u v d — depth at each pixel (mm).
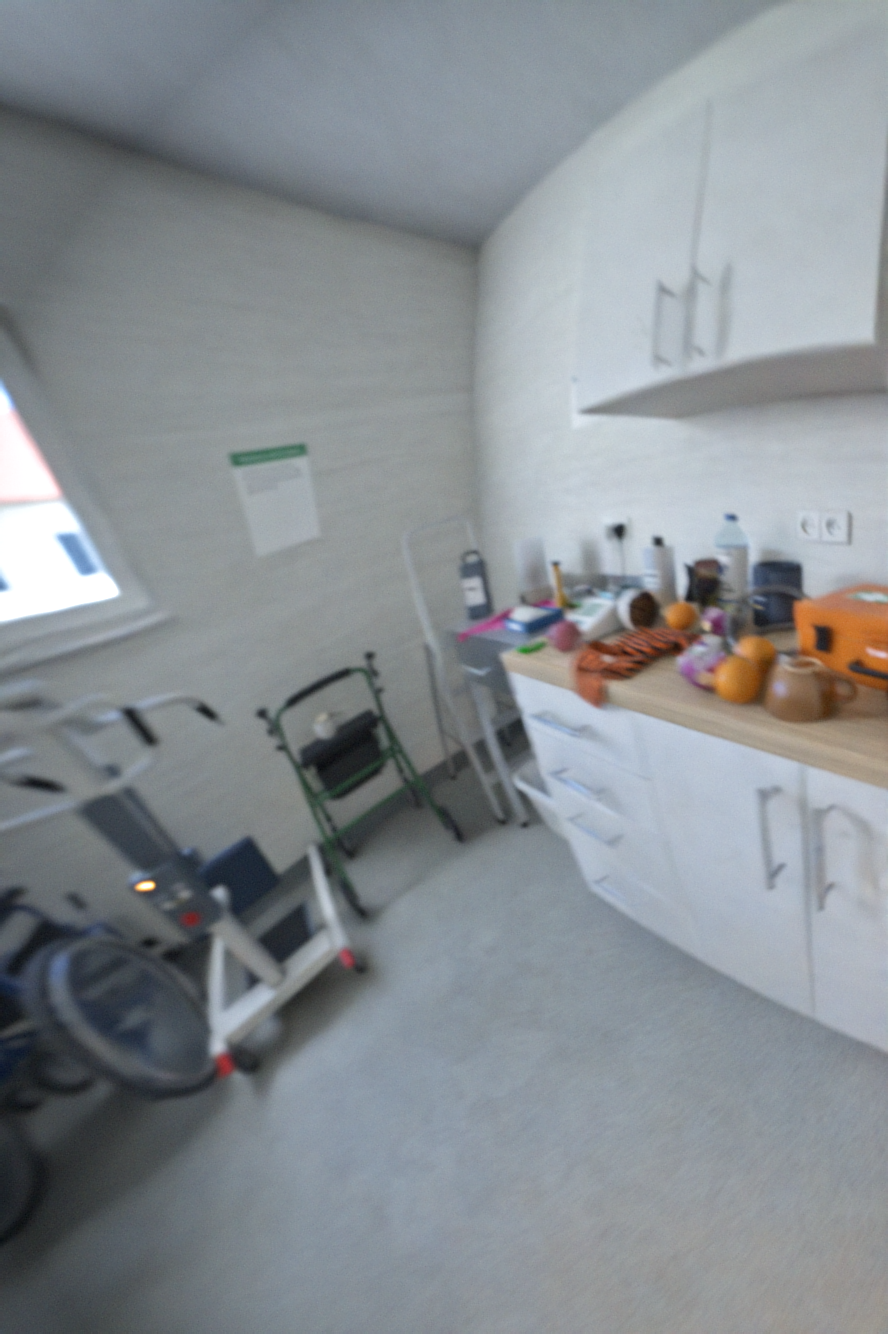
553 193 597
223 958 528
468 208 540
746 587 1101
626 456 1131
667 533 1218
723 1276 537
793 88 232
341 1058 616
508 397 1170
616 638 909
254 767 806
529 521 1453
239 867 554
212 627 547
